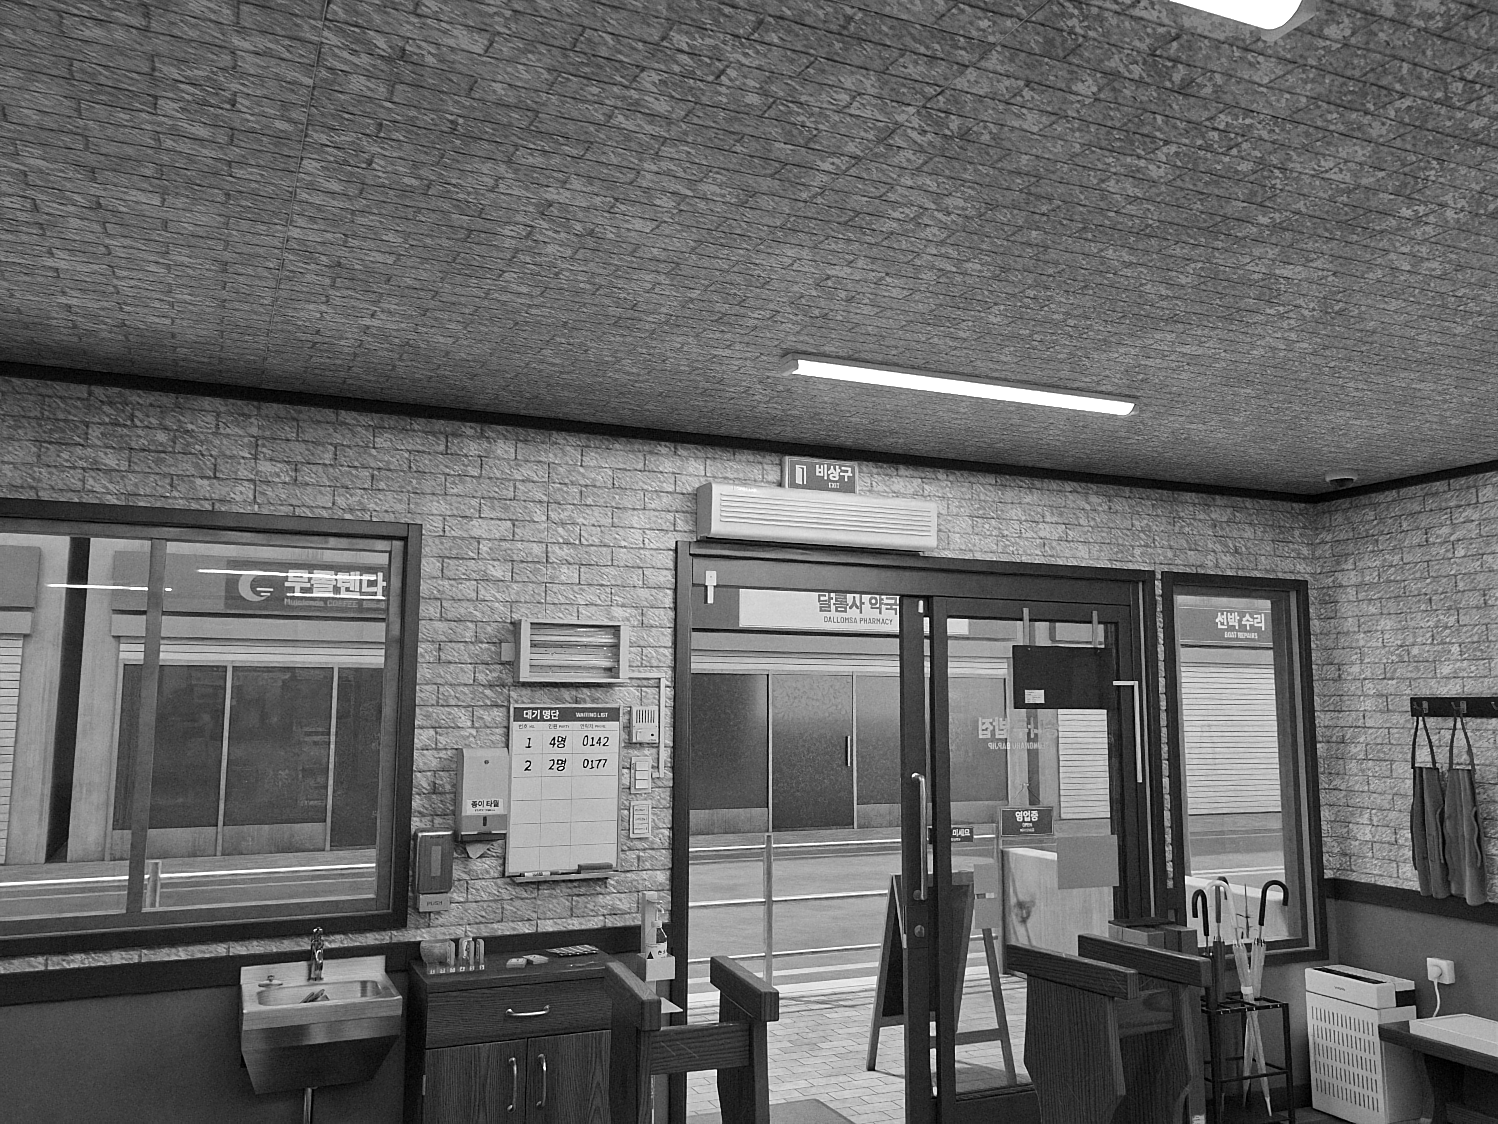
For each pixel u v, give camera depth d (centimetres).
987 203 234.0
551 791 394.5
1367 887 512.0
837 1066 558.0
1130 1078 238.3
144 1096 340.9
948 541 469.3
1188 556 516.7
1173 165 217.8
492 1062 344.6
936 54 181.2
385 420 387.3
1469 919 471.3
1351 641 527.3
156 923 350.0
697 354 333.9
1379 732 512.7
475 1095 341.8
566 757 397.7
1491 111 199.0
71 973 335.3
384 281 278.2
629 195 230.9
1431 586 494.6
